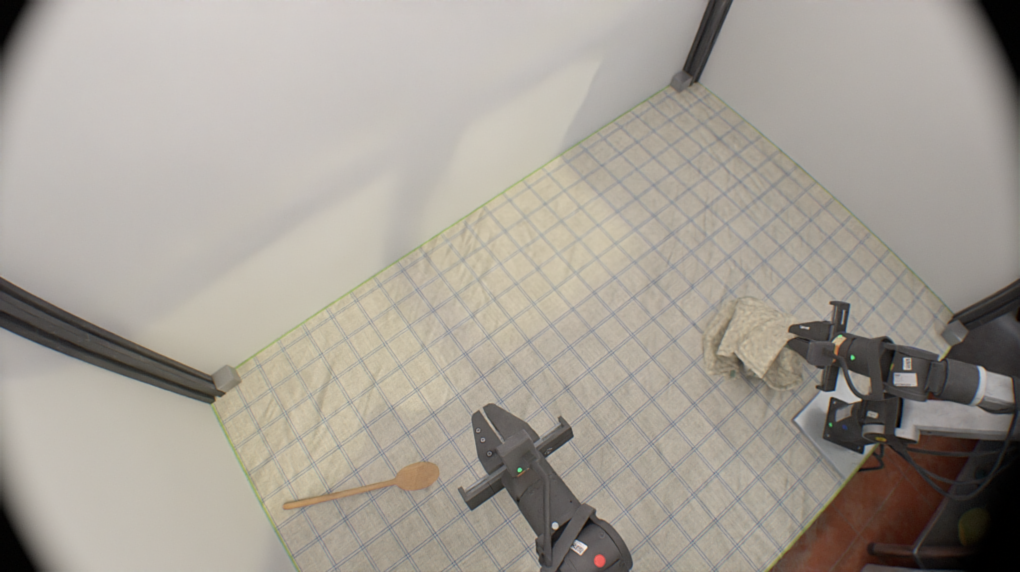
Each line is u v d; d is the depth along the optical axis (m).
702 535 0.826
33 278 0.513
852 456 0.856
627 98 1.172
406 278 1.041
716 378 0.943
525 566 0.813
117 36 0.400
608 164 1.157
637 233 1.078
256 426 0.916
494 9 0.686
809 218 1.090
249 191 0.655
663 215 1.097
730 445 0.890
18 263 0.484
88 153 0.461
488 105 0.851
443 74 0.724
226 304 0.801
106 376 0.652
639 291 1.021
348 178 0.766
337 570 0.811
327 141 0.679
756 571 0.797
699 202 1.110
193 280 0.708
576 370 0.954
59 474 0.448
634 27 0.949
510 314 1.004
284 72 0.553
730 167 1.150
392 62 0.646
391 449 0.897
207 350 0.861
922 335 0.967
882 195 0.999
